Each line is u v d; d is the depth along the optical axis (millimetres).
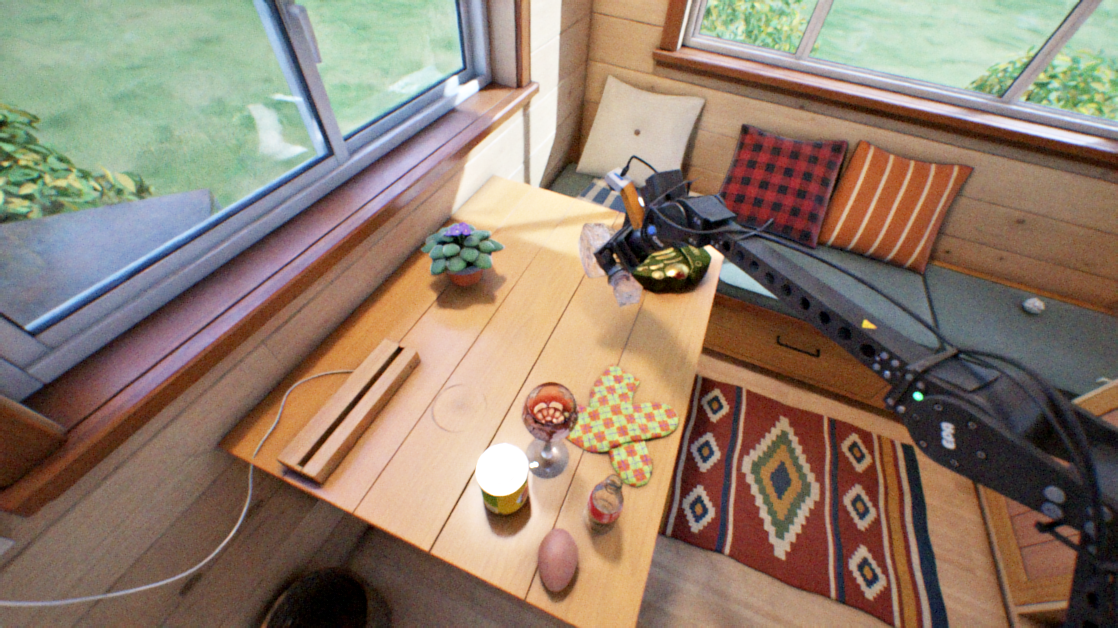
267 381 759
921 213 1524
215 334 610
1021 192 1510
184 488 676
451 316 921
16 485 462
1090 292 1652
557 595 604
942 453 343
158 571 681
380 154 947
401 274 992
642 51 1646
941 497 1513
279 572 971
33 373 524
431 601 1191
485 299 962
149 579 671
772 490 1475
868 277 1569
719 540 1351
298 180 792
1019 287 1705
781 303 1466
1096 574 293
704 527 1375
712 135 1769
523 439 751
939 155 1524
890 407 384
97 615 613
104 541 588
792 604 1258
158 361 576
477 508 670
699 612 1226
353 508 655
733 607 1241
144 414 544
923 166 1523
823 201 1597
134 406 533
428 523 650
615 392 821
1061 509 280
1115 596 263
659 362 887
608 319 954
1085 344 1427
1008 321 1477
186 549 717
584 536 657
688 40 1636
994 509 1389
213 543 766
